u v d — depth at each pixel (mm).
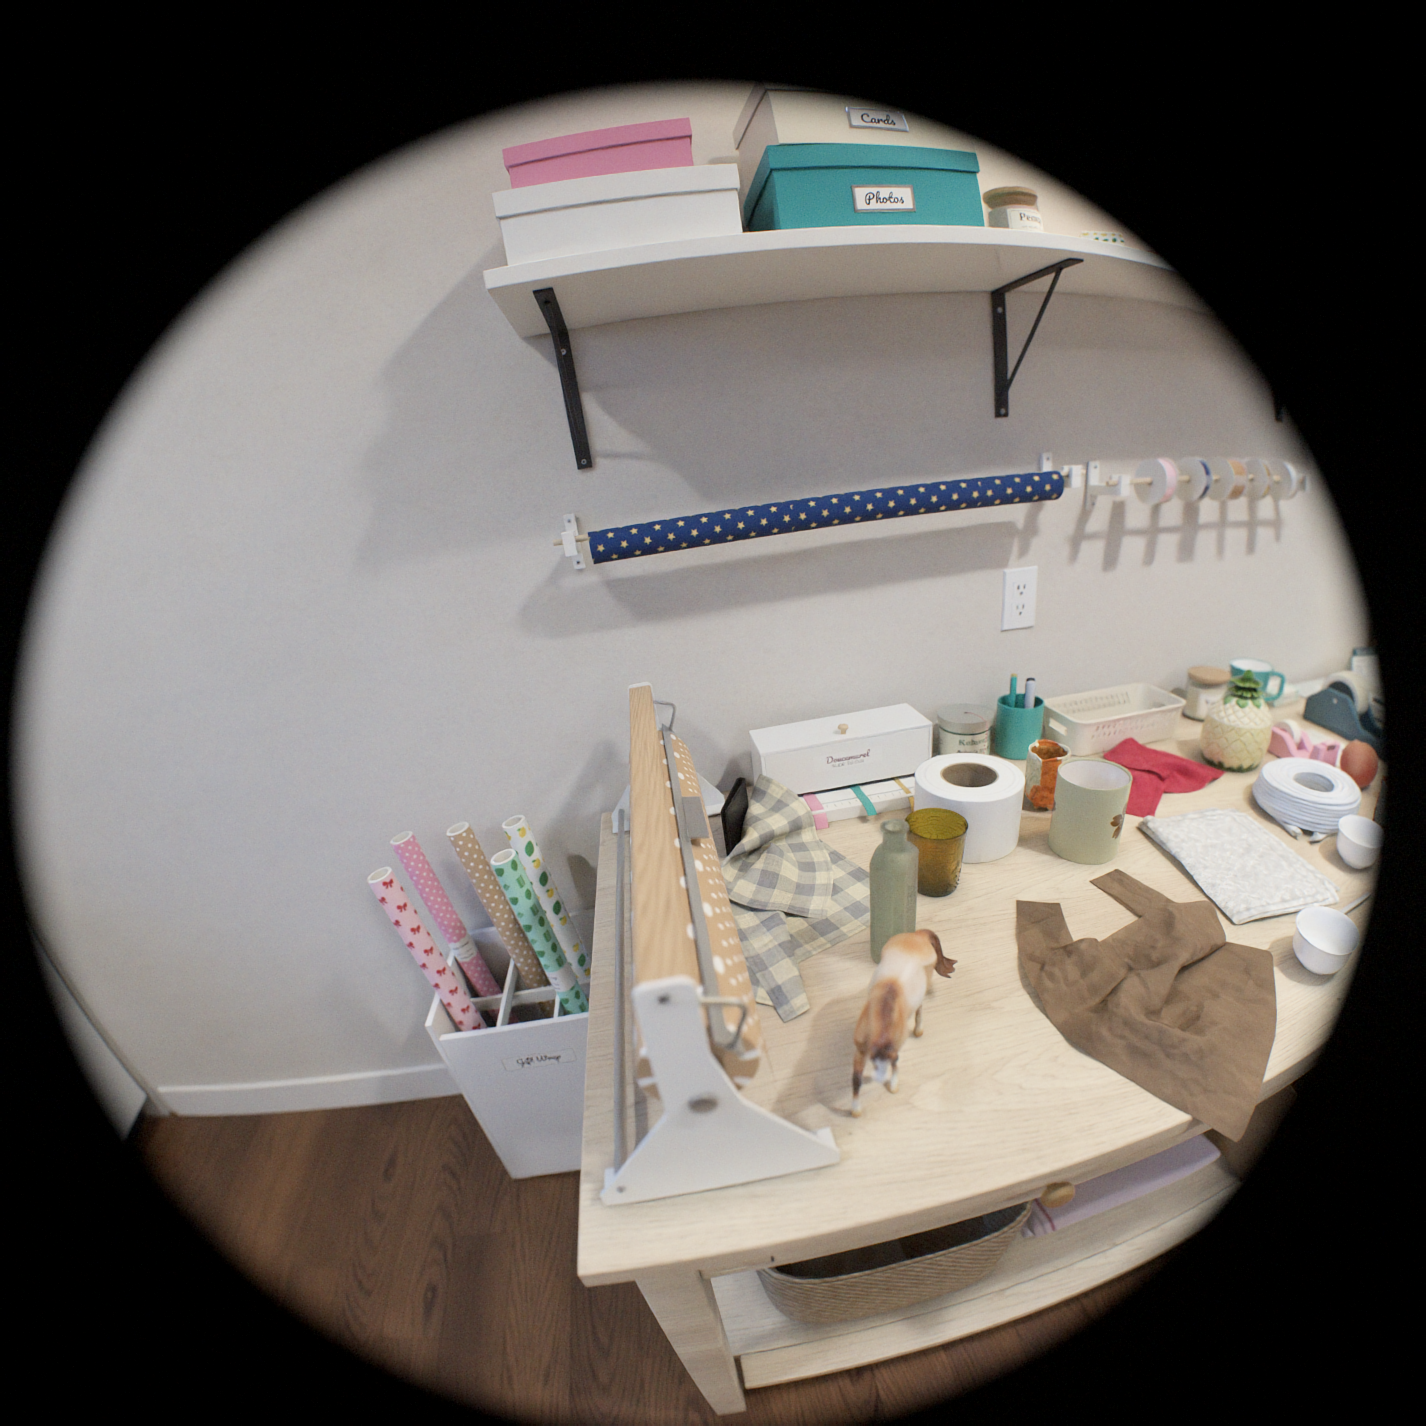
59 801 1017
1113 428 955
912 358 884
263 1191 1212
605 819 1118
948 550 1021
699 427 899
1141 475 943
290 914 1185
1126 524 1031
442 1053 1030
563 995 1055
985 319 865
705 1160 471
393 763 1073
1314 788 811
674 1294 524
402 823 1126
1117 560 1060
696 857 657
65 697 936
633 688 974
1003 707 1073
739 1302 847
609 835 1063
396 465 870
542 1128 1147
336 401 820
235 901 1158
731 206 607
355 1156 1300
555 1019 1029
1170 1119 467
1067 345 890
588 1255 454
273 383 794
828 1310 751
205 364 762
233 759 1032
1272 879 679
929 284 797
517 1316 966
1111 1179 859
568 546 868
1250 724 891
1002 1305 767
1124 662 1153
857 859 897
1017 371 862
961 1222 891
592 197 582
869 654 1087
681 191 591
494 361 827
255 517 871
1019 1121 502
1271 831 783
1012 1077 543
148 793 1037
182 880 1124
